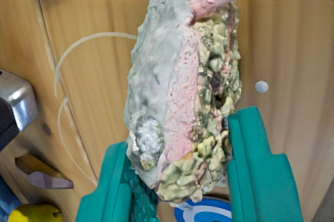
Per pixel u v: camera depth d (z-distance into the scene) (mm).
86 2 112
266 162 62
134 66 85
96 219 69
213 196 157
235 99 102
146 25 83
